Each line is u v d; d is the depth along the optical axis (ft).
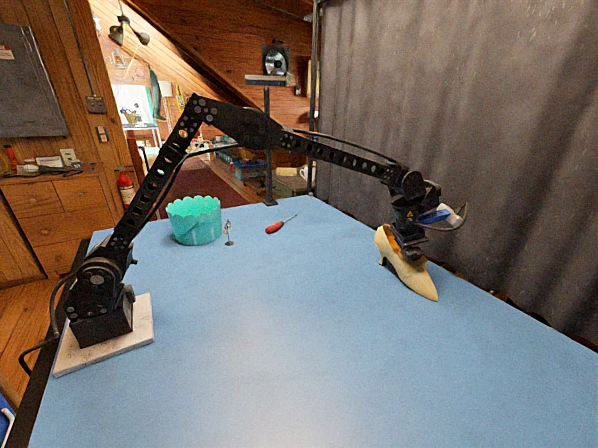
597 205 1.665
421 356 1.700
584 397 1.482
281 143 1.562
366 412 1.379
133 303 1.996
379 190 3.324
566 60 1.618
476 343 1.806
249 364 1.613
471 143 2.244
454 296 2.252
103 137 6.750
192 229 2.797
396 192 2.186
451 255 2.667
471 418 1.366
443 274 2.545
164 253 2.744
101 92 6.499
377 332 1.870
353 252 2.876
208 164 18.815
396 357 1.688
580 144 1.684
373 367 1.619
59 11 5.607
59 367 1.506
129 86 18.232
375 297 2.211
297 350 1.715
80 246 2.840
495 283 2.309
